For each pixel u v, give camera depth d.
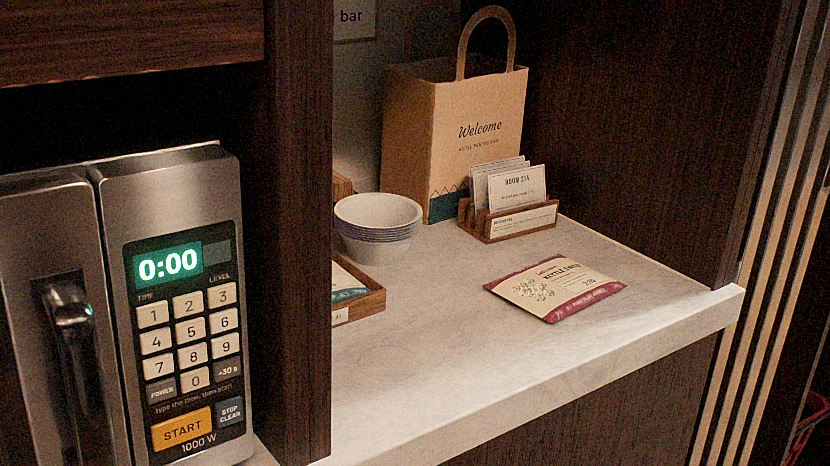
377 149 1.290
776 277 1.130
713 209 0.977
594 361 0.858
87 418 0.503
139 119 0.607
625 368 0.905
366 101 1.241
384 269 1.015
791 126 1.005
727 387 1.174
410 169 1.140
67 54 0.449
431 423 0.741
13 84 0.438
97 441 0.515
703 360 1.063
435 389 0.789
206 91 0.630
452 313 0.924
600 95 1.085
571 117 1.137
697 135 0.973
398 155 1.154
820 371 1.700
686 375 1.050
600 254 1.086
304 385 0.643
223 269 0.580
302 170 0.563
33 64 0.441
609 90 1.070
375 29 1.194
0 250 0.478
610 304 0.961
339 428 0.727
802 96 0.985
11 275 0.488
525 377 0.815
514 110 1.176
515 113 1.179
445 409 0.761
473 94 1.106
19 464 0.544
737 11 0.893
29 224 0.483
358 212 1.066
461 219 1.137
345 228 0.996
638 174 1.061
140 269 0.539
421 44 1.263
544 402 0.830
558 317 0.911
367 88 1.233
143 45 0.473
